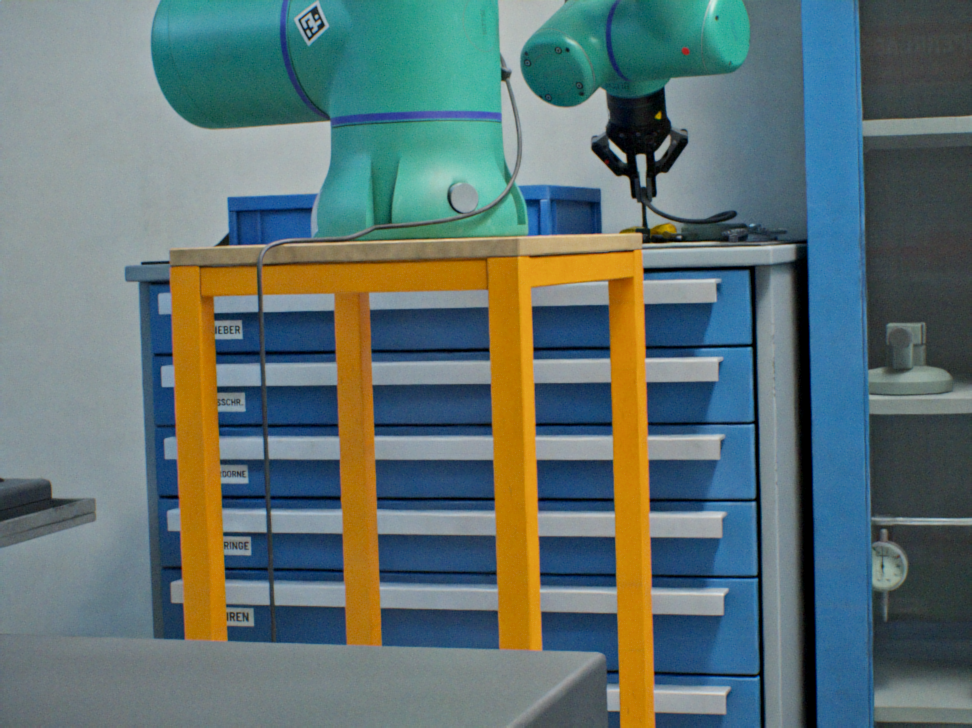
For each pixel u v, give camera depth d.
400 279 1.763
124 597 3.202
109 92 3.156
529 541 1.743
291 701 0.635
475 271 1.741
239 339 2.469
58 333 3.206
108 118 3.159
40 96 3.190
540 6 2.955
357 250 1.773
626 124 2.668
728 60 2.399
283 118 2.009
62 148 3.184
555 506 2.370
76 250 3.188
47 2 3.176
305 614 2.467
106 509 3.201
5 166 3.214
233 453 2.443
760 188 2.881
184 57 2.005
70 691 0.658
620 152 2.935
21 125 3.202
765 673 2.333
